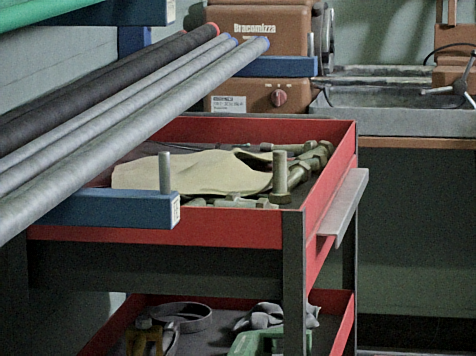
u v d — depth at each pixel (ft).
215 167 7.575
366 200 12.744
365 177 8.134
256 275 6.576
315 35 11.186
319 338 8.528
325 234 6.818
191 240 6.505
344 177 8.023
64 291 8.379
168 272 6.661
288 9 11.025
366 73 11.818
